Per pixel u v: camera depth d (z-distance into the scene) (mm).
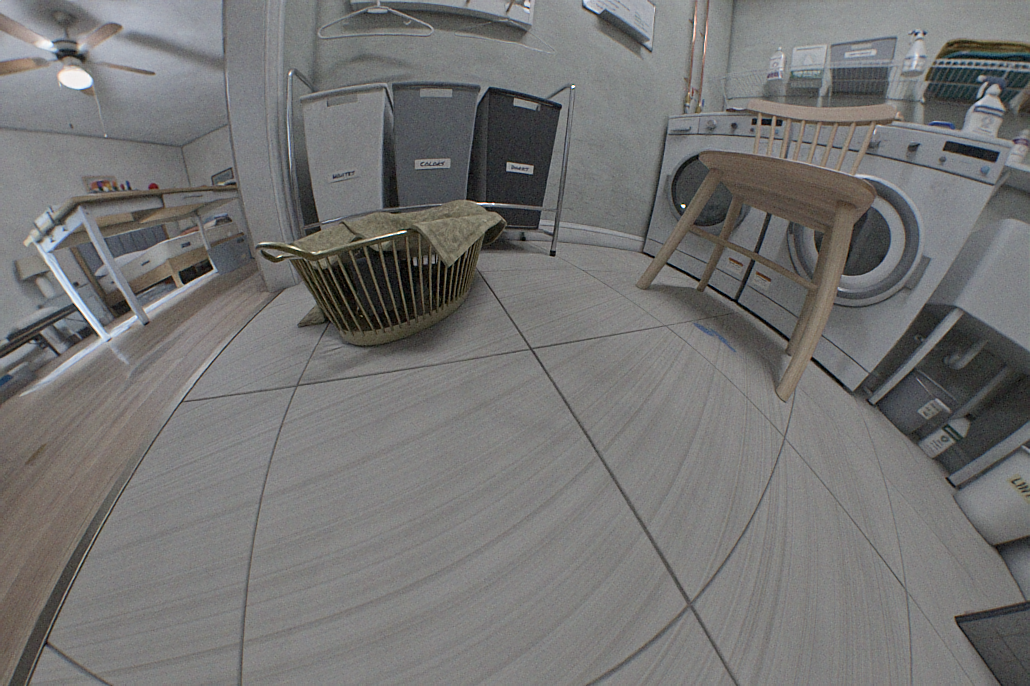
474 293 437
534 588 90
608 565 100
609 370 278
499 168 543
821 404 203
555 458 178
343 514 110
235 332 259
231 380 172
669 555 97
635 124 701
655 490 146
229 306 364
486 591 87
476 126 530
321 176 361
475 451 179
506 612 76
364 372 237
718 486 136
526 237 956
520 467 170
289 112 188
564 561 106
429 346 290
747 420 200
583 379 261
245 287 499
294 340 269
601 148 775
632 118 676
